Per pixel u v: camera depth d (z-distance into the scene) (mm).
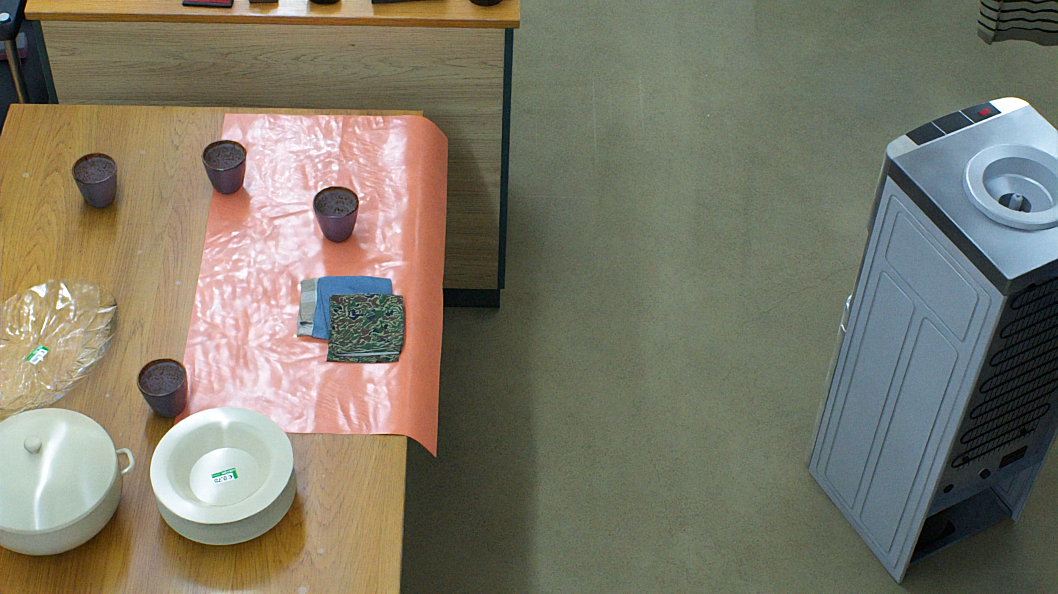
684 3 4920
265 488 2715
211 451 2805
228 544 2717
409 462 3815
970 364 3105
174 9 3439
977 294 3009
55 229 3217
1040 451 3567
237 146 3268
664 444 3871
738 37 4827
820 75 4730
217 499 2742
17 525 2606
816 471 3792
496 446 3852
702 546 3691
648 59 4751
